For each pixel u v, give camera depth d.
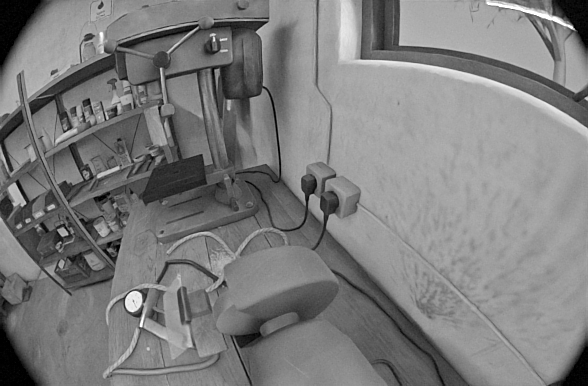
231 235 0.494
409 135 0.225
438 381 0.167
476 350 0.148
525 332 0.078
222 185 0.541
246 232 0.505
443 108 0.166
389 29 0.252
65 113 0.507
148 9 0.160
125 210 1.070
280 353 0.129
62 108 0.512
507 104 0.095
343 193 0.342
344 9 0.232
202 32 0.269
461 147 0.162
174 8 0.188
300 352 0.127
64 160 0.683
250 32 0.319
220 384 0.196
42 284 0.636
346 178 0.384
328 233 0.503
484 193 0.148
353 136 0.328
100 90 0.670
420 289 0.266
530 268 0.093
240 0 0.224
